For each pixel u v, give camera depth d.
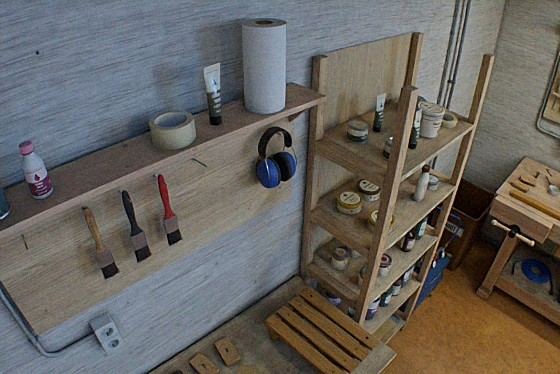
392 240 1.425
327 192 1.653
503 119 2.592
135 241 0.961
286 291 1.698
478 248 3.015
